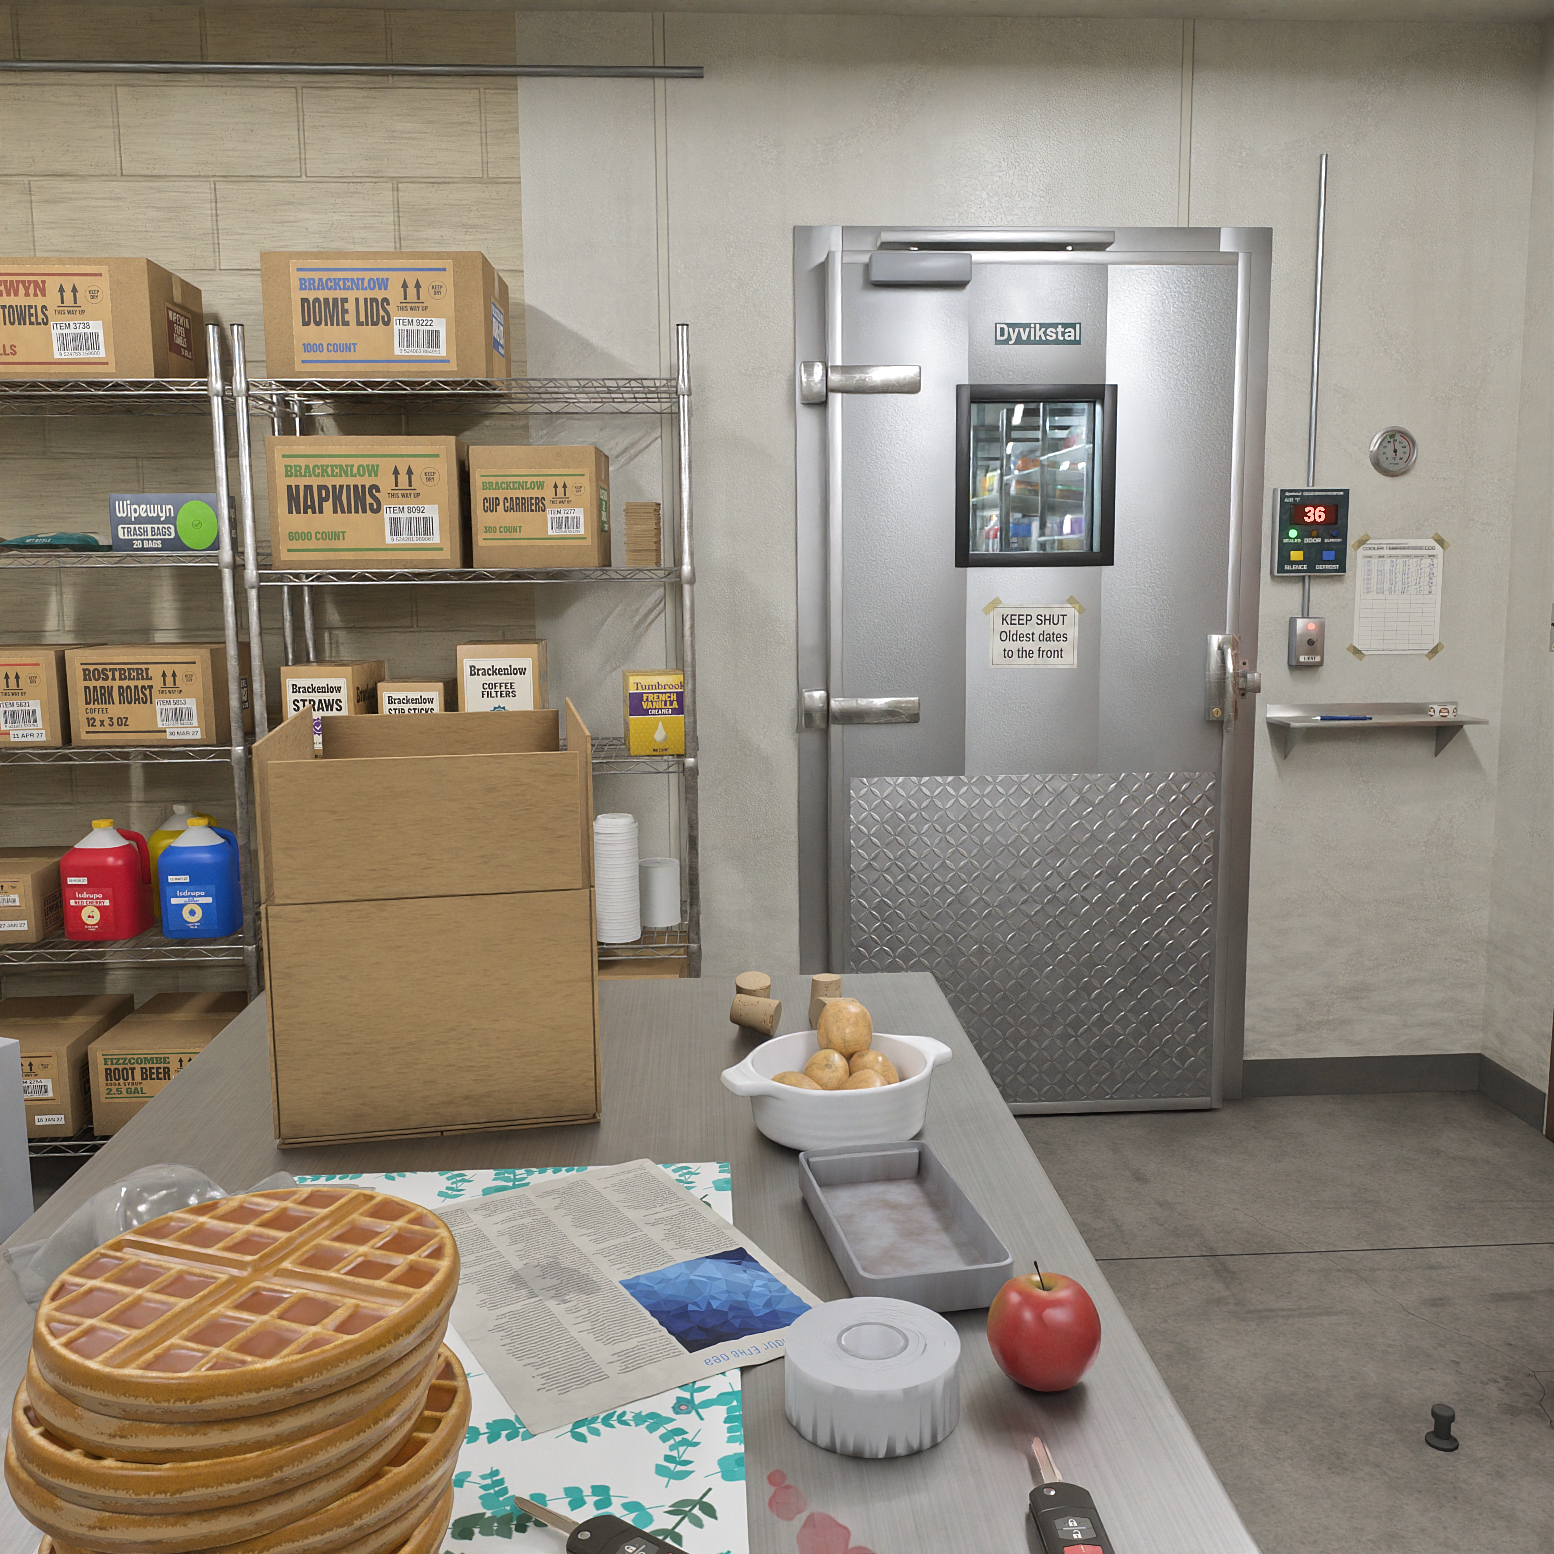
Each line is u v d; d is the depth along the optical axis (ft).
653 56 10.707
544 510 9.825
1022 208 11.012
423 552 9.768
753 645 11.348
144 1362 1.863
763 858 11.587
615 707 11.352
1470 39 11.034
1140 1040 11.616
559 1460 2.439
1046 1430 2.526
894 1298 2.886
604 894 10.125
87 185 10.600
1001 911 11.400
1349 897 11.921
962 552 10.987
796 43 10.753
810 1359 2.530
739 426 11.111
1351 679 11.669
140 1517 1.848
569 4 10.503
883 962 11.401
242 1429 1.853
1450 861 11.930
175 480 10.922
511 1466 2.424
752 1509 2.322
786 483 11.191
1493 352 11.373
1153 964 11.534
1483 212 11.219
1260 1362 8.094
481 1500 2.336
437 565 9.790
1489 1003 12.028
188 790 11.246
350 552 9.723
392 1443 2.035
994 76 10.868
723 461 11.140
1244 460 11.336
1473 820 11.893
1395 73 11.036
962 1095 4.123
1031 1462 2.436
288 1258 2.162
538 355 10.952
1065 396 10.872
